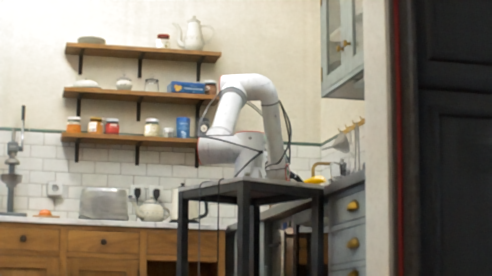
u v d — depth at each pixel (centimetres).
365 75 256.5
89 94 577.4
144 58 599.8
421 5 248.1
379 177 243.2
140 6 606.7
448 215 239.9
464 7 250.9
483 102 247.4
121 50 582.1
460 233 239.9
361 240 361.2
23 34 587.1
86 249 540.0
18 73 582.5
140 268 545.0
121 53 588.7
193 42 594.2
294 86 620.5
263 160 402.0
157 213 559.5
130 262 544.3
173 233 552.7
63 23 593.9
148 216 558.6
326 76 507.5
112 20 601.2
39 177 574.5
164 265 580.7
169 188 591.1
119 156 587.5
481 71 248.8
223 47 614.3
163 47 591.2
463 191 242.0
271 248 497.0
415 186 237.1
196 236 555.2
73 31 594.5
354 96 512.7
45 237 535.9
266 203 419.2
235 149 400.8
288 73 621.1
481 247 240.6
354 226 371.9
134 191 579.7
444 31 248.3
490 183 244.0
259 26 622.1
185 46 596.6
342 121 580.8
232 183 378.8
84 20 597.2
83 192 556.4
